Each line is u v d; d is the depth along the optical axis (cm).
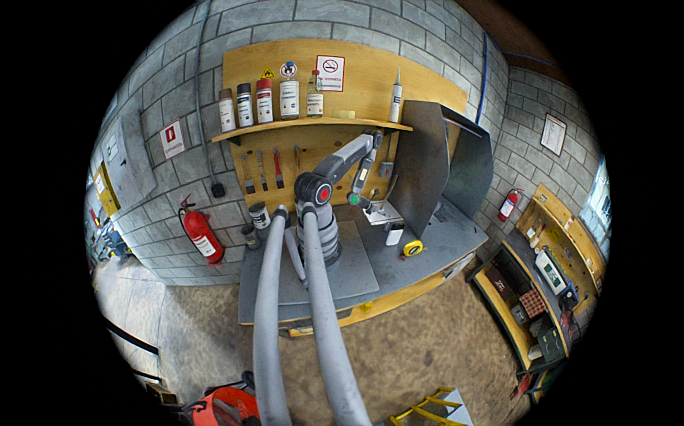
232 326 91.3
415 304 127.6
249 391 47.7
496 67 44.0
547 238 61.3
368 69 51.2
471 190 94.7
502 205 121.7
